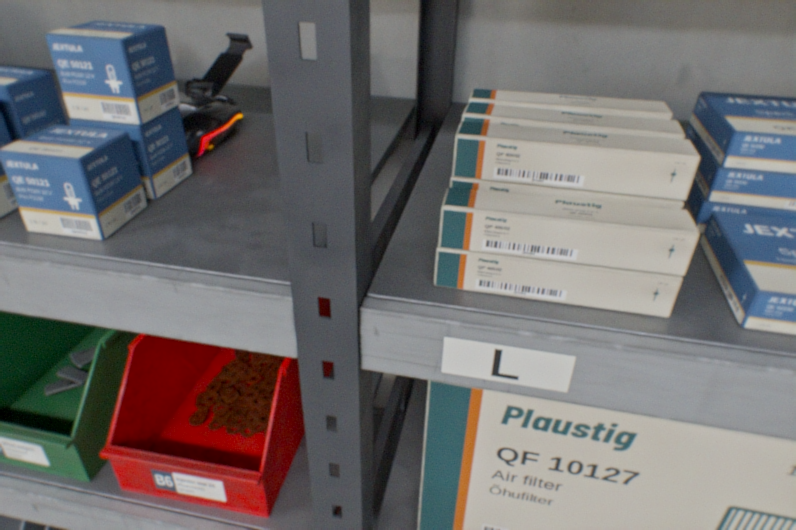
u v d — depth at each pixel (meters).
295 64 0.260
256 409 0.612
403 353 0.344
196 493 0.522
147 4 0.715
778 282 0.316
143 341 0.544
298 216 0.304
